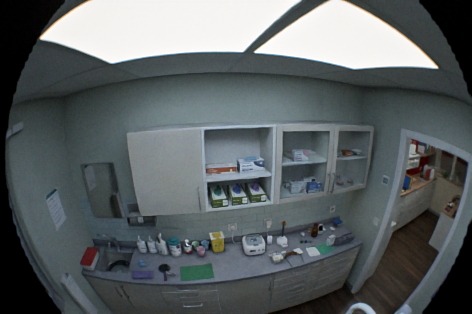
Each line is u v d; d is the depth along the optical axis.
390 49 0.480
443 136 0.876
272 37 0.614
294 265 1.557
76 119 1.295
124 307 1.344
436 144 0.959
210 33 0.570
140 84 1.379
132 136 1.172
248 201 1.561
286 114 1.702
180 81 1.449
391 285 1.737
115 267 1.524
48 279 0.540
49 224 0.887
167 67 1.096
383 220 1.600
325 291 1.848
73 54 0.418
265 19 0.455
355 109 1.846
